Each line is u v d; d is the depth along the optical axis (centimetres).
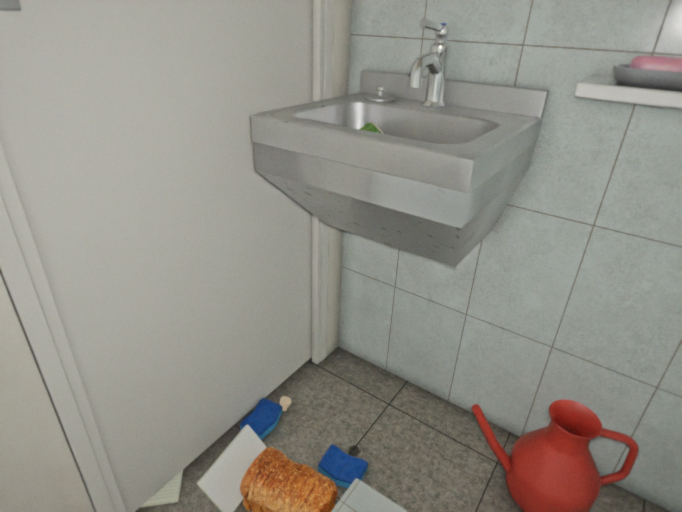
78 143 60.2
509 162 70.9
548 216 87.7
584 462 86.2
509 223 92.9
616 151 76.8
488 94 84.3
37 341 61.2
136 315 76.6
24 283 57.5
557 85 78.3
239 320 100.2
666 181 74.3
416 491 98.6
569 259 88.5
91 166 62.6
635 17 68.7
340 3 91.9
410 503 96.2
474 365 112.2
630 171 76.8
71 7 54.7
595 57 73.5
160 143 70.4
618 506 97.0
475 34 82.9
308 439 109.8
